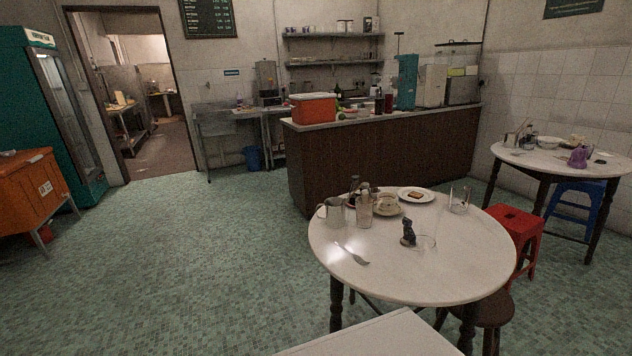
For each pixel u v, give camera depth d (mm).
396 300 733
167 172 4029
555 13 2209
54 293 1821
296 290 1759
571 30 2141
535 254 1636
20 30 2292
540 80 2417
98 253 2229
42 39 2576
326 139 2305
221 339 1456
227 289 1795
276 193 3153
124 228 2585
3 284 1921
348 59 4332
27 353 1413
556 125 2377
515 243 1482
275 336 1460
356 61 4131
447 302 713
